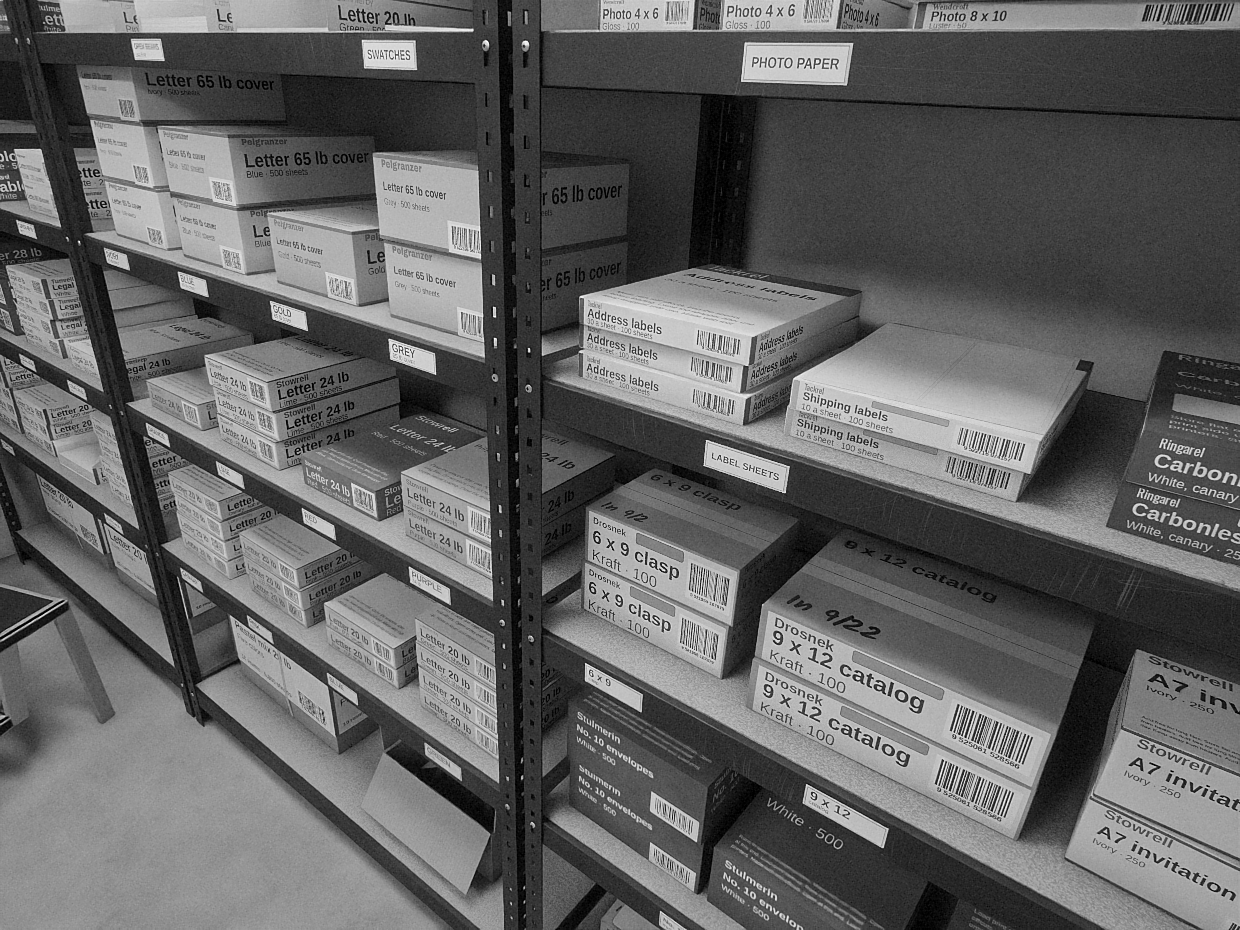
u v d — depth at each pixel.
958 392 0.744
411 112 1.569
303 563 1.593
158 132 1.404
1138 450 0.612
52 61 1.403
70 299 1.971
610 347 0.899
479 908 1.565
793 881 1.038
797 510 1.325
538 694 1.123
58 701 2.187
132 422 1.732
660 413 0.841
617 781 1.153
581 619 1.110
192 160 1.306
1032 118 0.944
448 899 1.580
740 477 0.791
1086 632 0.884
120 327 2.091
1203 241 0.885
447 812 1.613
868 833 0.841
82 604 2.587
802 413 0.778
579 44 0.742
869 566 0.990
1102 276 0.954
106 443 2.018
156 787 1.939
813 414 0.762
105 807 1.880
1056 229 0.967
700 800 1.050
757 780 0.918
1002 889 0.763
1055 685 0.799
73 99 2.432
